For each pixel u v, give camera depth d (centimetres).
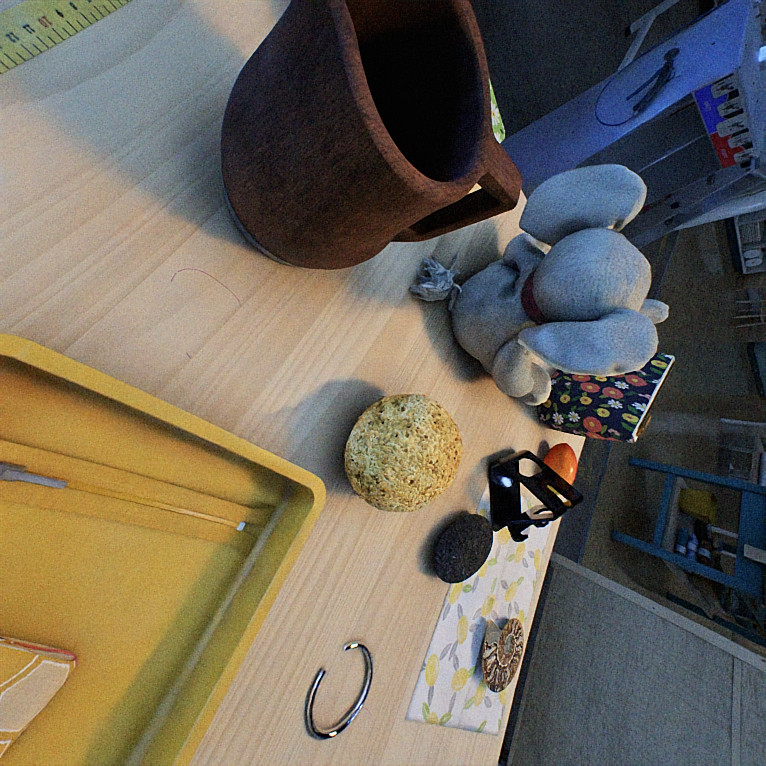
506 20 179.3
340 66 14.0
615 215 31.6
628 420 48.1
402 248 38.6
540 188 35.7
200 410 26.6
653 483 332.7
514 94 186.0
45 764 22.6
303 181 18.7
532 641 206.6
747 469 582.5
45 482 21.2
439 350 42.7
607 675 159.4
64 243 22.2
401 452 28.7
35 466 21.3
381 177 16.3
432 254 41.6
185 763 23.1
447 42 19.6
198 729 23.4
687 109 137.0
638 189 31.5
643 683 152.5
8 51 21.2
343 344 34.2
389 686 38.7
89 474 22.6
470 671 46.8
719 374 476.4
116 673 24.2
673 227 219.3
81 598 22.9
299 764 32.6
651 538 328.1
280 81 16.7
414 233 28.9
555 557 194.4
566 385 55.1
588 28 229.7
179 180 25.7
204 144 26.7
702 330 424.8
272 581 25.9
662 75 121.4
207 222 26.8
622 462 289.4
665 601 346.9
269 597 25.8
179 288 25.7
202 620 27.0
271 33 17.5
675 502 272.9
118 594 24.0
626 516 294.0
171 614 25.8
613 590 172.8
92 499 22.7
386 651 38.3
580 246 30.9
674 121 139.2
